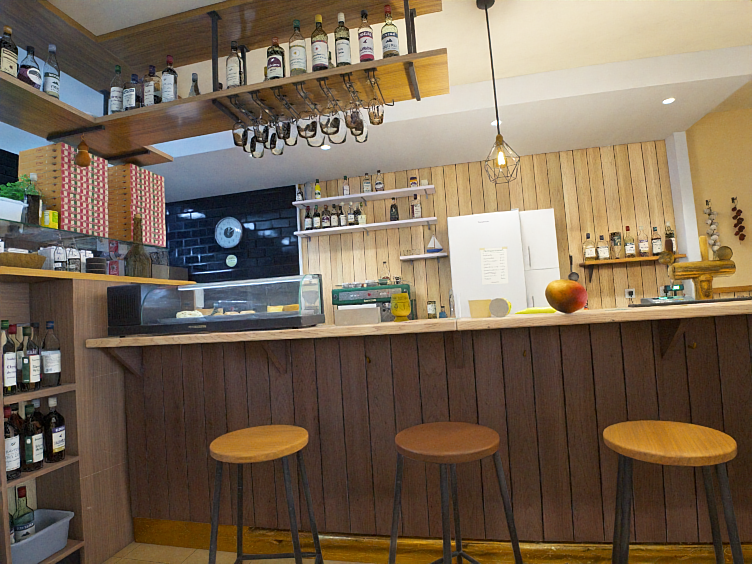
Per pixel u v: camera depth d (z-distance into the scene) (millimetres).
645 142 3734
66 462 1797
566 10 2228
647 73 2712
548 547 1528
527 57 2672
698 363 1598
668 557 1593
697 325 1605
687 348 1609
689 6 2211
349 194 4310
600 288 3764
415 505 1805
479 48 2551
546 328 1726
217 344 2042
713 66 2626
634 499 1623
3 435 1546
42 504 1897
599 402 1669
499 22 2311
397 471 1326
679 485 1590
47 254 2008
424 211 4136
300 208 4387
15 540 1700
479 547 1579
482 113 3017
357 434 1874
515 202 3956
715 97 2899
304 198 4413
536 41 2503
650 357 1637
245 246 4532
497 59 2681
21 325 1919
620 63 2752
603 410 1665
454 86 2985
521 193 3948
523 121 3190
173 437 2072
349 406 1888
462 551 1470
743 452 1547
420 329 1604
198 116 2168
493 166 4016
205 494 2021
